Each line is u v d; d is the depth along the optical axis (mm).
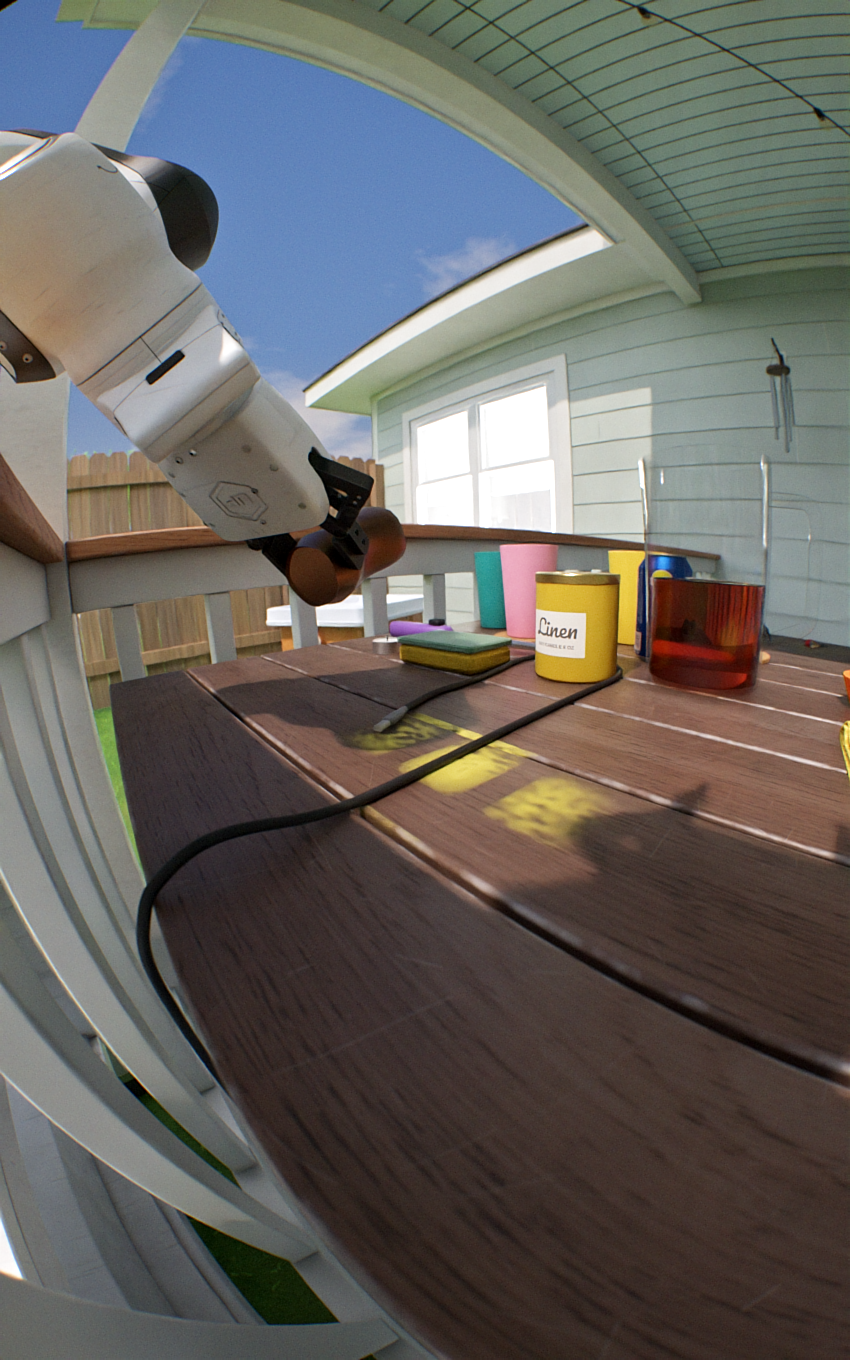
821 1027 72
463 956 120
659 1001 101
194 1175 133
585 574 373
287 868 161
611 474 2256
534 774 235
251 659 564
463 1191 53
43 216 71
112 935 325
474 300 2077
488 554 702
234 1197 159
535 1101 74
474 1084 79
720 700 340
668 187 937
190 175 139
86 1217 142
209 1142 272
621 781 221
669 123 598
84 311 119
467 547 856
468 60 457
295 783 231
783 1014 80
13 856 174
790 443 1507
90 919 310
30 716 265
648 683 403
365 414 4127
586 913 134
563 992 104
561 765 245
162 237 124
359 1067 84
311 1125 67
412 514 3578
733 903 127
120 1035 219
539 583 407
